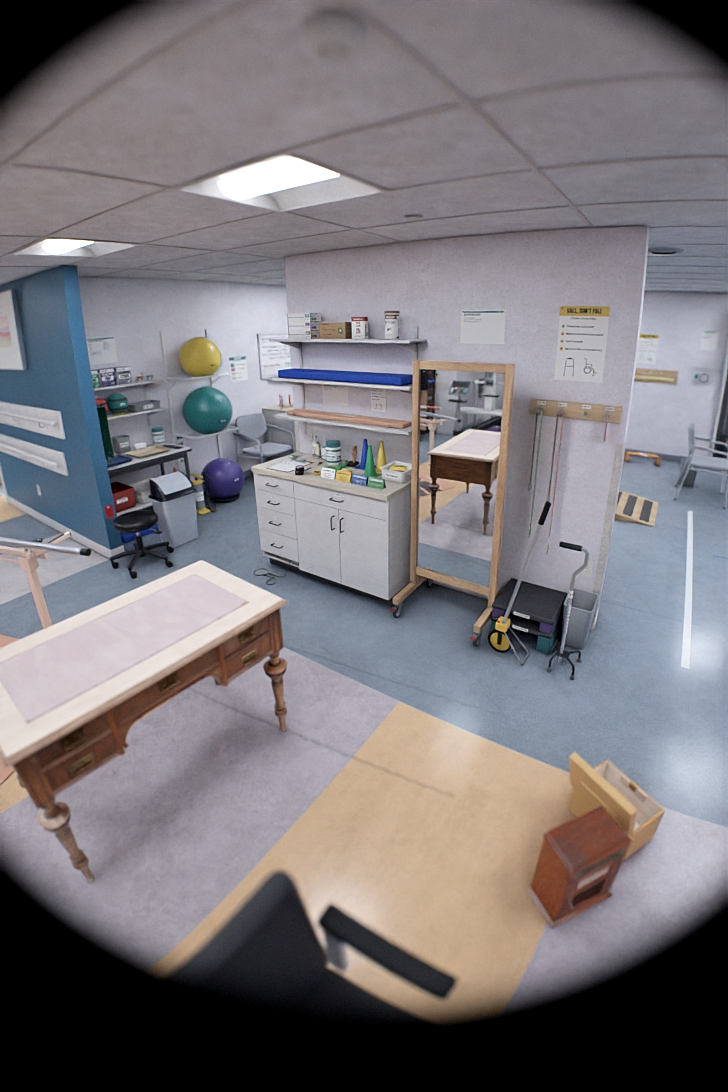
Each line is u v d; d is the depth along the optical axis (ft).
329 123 3.920
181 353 16.468
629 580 12.292
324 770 7.022
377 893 5.254
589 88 3.119
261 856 5.681
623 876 5.251
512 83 3.140
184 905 4.979
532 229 8.630
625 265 8.059
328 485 10.931
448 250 9.726
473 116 3.730
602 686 8.622
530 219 7.782
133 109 3.323
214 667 6.224
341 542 11.281
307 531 11.820
